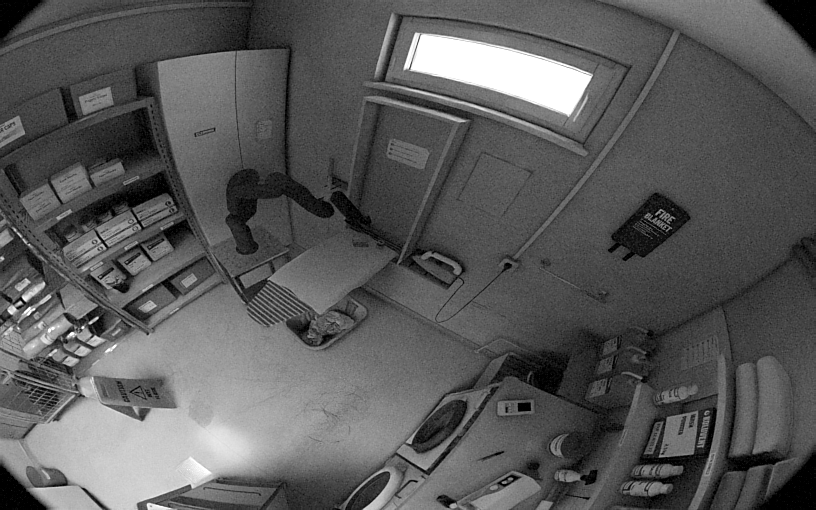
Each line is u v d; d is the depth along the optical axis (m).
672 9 0.180
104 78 0.480
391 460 1.220
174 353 1.512
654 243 0.805
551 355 1.645
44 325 0.763
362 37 0.836
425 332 2.126
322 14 0.788
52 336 0.761
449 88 0.920
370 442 1.381
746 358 0.438
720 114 0.394
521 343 1.730
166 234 1.720
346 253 1.488
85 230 0.977
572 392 1.018
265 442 1.226
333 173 1.560
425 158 1.164
